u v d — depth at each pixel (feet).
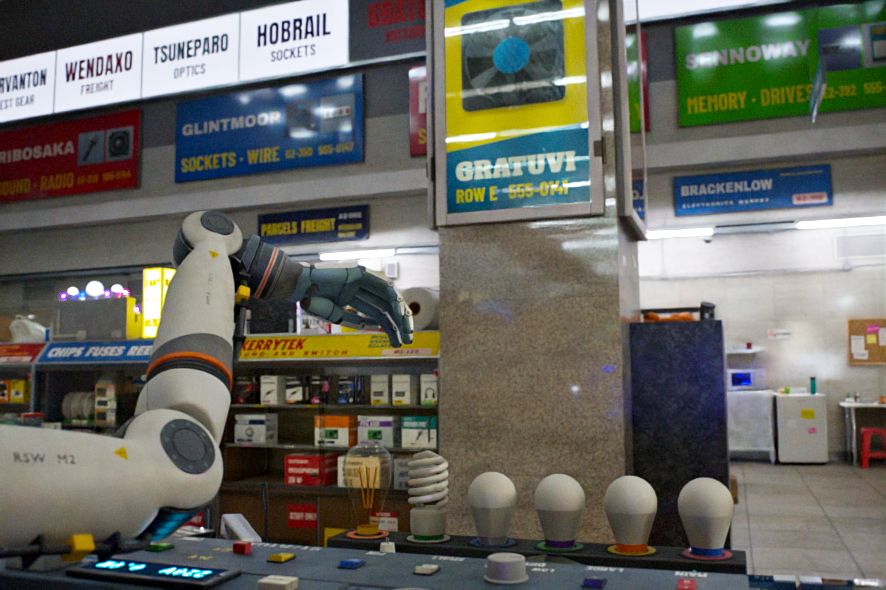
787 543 17.325
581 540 10.678
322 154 41.694
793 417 31.280
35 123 49.241
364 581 2.078
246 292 2.673
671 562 2.764
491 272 11.445
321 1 42.257
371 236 40.557
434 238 39.372
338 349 13.353
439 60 11.821
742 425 32.083
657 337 11.480
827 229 33.303
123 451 1.871
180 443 2.001
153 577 2.050
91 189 46.876
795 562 15.605
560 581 2.052
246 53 43.608
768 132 34.455
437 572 2.165
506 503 3.039
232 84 43.699
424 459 3.156
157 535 2.029
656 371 11.443
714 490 2.783
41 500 1.676
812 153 32.819
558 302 11.075
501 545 3.033
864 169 33.002
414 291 13.504
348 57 41.374
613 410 10.689
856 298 32.688
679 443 11.246
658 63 36.357
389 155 40.616
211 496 2.041
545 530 2.987
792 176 33.778
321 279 2.914
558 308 11.067
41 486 1.679
